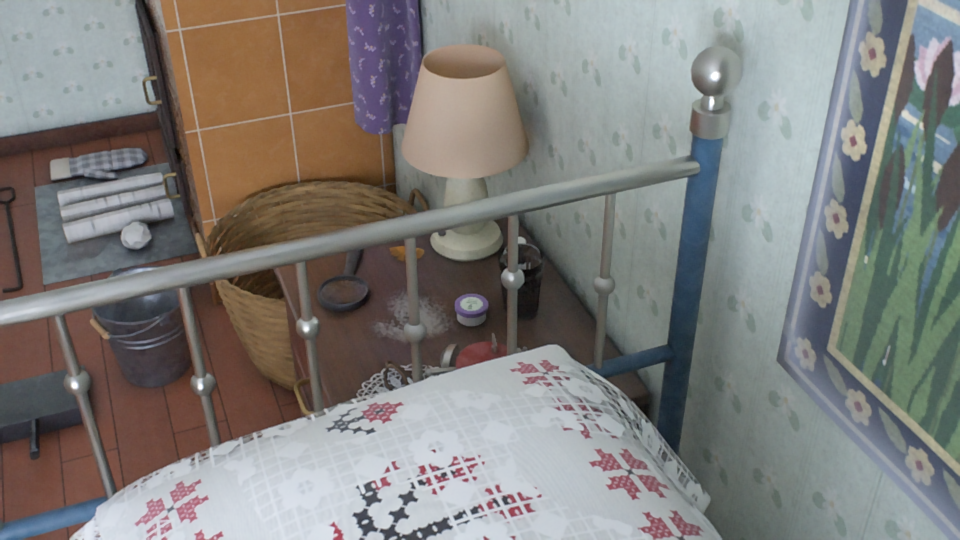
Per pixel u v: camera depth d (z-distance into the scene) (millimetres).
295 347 1871
